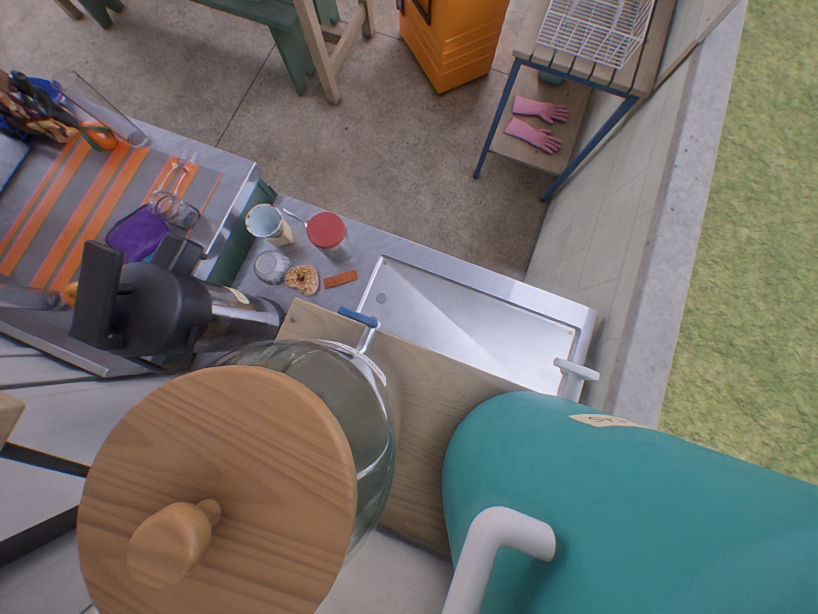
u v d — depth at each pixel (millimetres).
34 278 629
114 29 1843
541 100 1503
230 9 1344
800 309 1540
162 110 1737
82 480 311
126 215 656
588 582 123
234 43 1824
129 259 607
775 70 1809
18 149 663
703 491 133
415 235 1603
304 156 1686
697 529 116
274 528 143
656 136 810
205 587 138
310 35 1349
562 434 235
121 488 146
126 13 1866
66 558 232
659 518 128
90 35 1835
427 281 734
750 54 1829
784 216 1634
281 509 144
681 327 1521
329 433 153
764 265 1582
